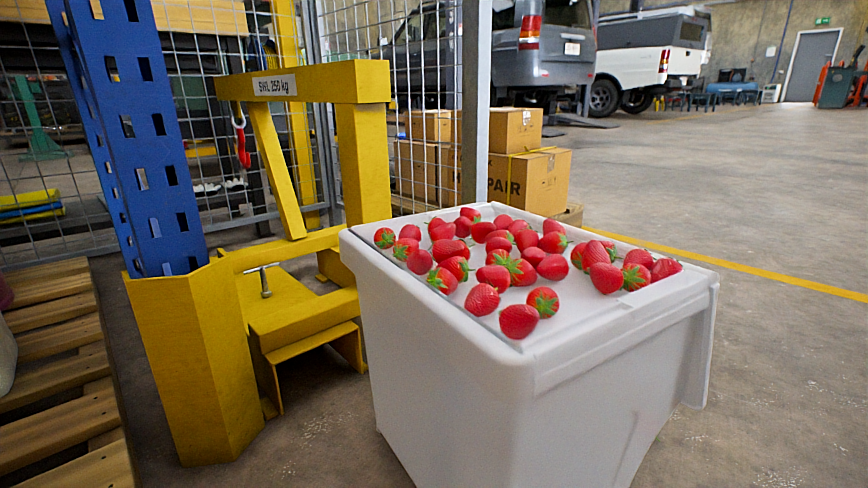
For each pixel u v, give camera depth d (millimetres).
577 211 1848
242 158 1572
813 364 996
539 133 1708
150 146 611
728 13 13948
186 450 741
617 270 515
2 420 875
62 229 1479
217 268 689
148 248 641
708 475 720
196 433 732
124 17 556
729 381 945
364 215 915
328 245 1398
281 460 767
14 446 633
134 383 980
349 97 834
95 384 799
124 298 1391
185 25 1530
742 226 1963
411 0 12311
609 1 16682
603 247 557
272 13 1717
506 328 423
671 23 7401
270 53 2012
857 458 746
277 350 854
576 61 6185
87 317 1042
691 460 749
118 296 1406
